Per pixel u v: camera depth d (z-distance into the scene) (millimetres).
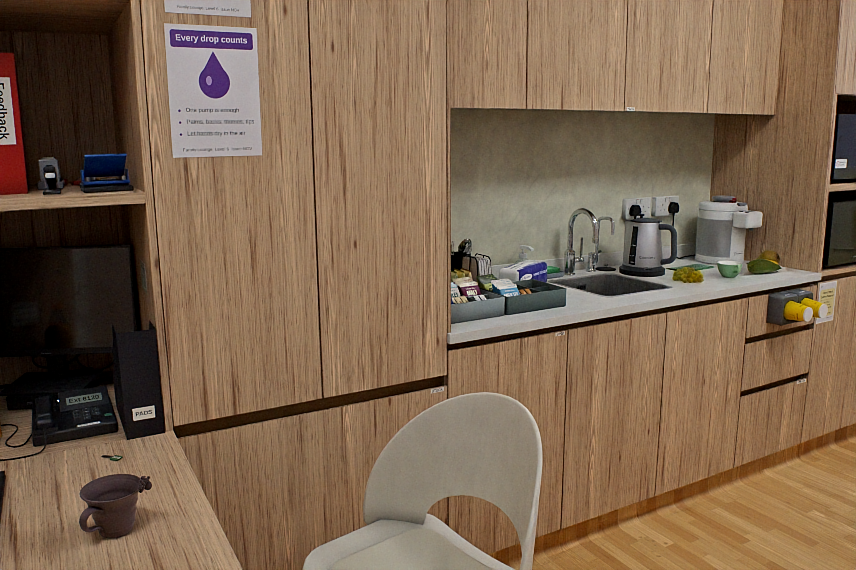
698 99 2754
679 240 3294
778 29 2920
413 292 1981
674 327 2530
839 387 3146
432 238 1981
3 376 2021
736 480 2953
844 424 3223
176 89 1590
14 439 1659
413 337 2006
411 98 1878
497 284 2320
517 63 2320
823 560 2389
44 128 1967
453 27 2184
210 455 1774
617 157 3022
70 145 2007
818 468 3066
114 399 1922
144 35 1539
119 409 1771
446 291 2033
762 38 2880
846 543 2486
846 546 2467
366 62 1800
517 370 2210
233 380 1771
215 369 1744
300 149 1755
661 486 2647
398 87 1854
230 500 1820
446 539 1786
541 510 2364
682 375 2596
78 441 1650
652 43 2590
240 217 1711
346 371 1921
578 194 2951
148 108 1569
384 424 2008
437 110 1921
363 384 1953
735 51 2813
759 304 2751
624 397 2465
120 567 1156
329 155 1794
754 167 3119
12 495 1392
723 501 2806
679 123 3169
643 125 3064
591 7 2428
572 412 2356
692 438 2688
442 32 1889
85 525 1189
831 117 2784
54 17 1699
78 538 1241
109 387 2017
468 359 2111
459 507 2191
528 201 2832
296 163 1756
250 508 1851
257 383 1803
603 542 2537
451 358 2081
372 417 1985
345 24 1756
